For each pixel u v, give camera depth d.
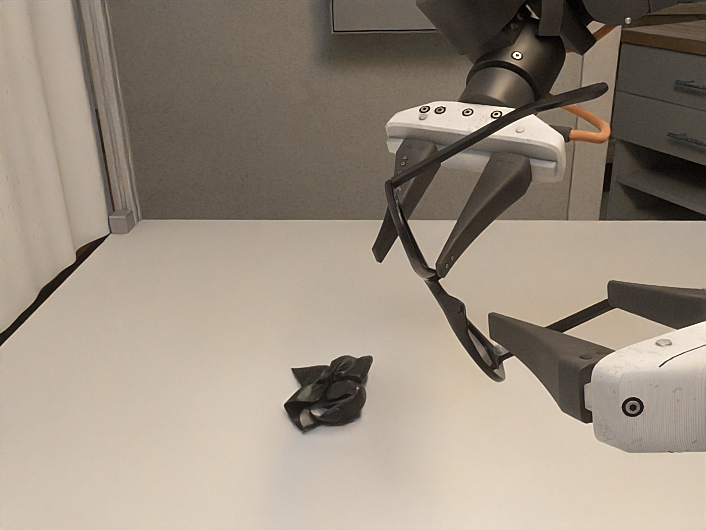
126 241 1.078
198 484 0.603
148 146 1.629
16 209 0.869
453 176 1.595
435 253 1.010
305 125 1.578
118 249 1.052
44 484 0.608
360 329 0.826
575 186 1.563
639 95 2.392
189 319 0.858
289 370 0.754
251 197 1.657
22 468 0.627
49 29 0.958
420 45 1.489
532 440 0.643
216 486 0.600
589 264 0.965
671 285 0.905
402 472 0.610
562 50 0.524
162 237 1.088
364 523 0.559
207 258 1.015
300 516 0.567
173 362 0.774
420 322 0.837
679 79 2.234
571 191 1.568
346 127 1.572
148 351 0.795
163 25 1.518
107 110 1.067
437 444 0.641
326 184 1.629
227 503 0.582
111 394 0.723
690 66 2.189
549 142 0.454
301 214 1.663
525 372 0.739
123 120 1.084
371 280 0.939
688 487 0.585
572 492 0.583
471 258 0.992
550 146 0.454
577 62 1.476
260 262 0.998
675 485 0.588
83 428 0.675
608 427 0.266
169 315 0.868
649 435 0.261
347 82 1.533
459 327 0.455
